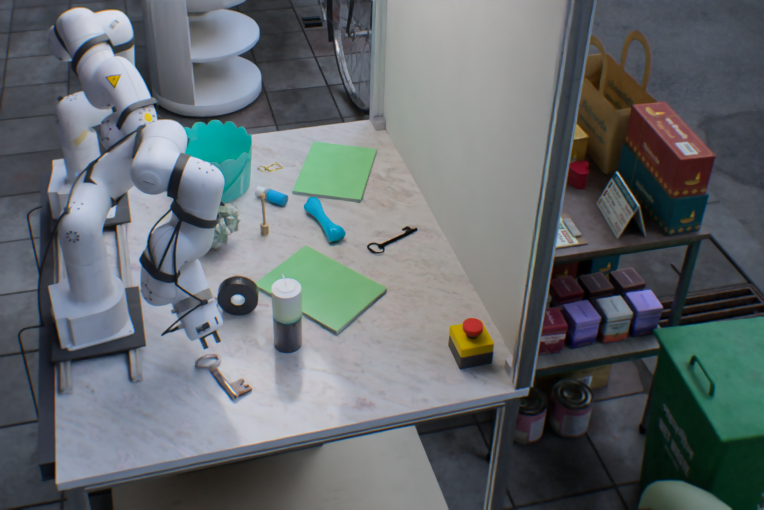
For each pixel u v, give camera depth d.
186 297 1.782
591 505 2.605
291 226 2.214
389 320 1.957
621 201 2.390
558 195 1.561
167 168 1.653
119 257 2.111
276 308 1.819
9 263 3.413
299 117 4.285
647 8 5.313
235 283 1.917
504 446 1.915
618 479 2.676
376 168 2.419
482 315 1.973
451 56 1.991
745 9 5.322
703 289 3.355
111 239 2.164
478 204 1.950
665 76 4.654
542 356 2.578
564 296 2.632
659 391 2.439
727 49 4.907
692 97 4.485
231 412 1.748
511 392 1.802
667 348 2.345
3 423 2.809
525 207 1.715
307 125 4.230
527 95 1.642
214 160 2.410
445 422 2.838
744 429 2.136
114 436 1.698
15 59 4.703
